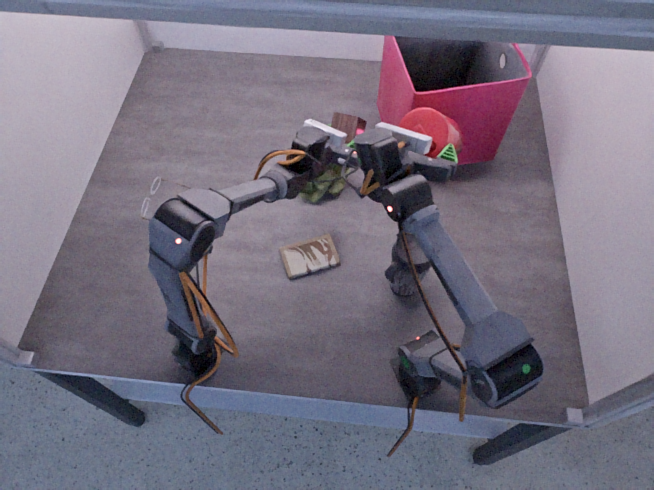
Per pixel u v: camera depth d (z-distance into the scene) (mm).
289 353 1072
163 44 1571
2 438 1678
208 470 1622
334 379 1043
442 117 871
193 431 1684
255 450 1652
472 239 1214
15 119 1018
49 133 1133
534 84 1488
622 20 259
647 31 258
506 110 1182
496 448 1404
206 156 1356
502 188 1292
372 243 1211
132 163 1346
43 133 1112
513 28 263
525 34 265
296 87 1490
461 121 1188
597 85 1100
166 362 1065
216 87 1493
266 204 1273
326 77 1511
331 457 1639
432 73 1390
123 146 1377
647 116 896
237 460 1636
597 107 1091
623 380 899
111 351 1078
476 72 1369
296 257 1175
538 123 1407
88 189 1302
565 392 1025
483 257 1188
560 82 1312
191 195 786
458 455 1638
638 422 1686
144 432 1684
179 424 1696
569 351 1069
